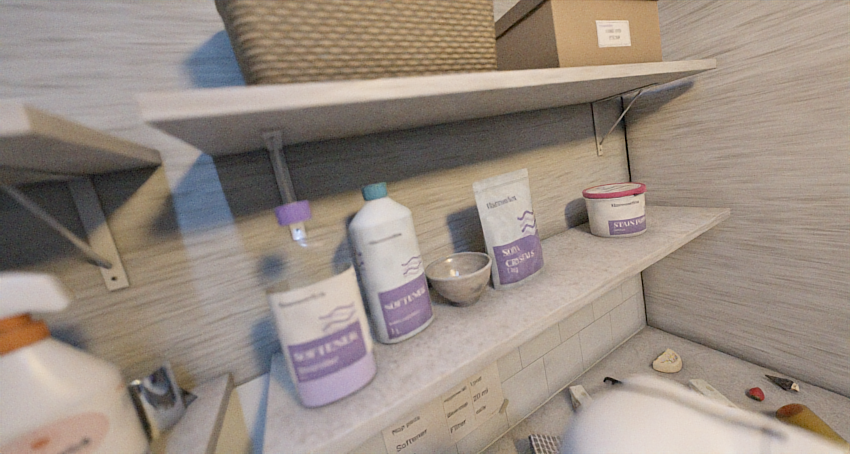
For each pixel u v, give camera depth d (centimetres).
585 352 84.9
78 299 38.3
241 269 46.4
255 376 47.7
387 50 33.8
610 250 60.4
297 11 28.9
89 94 38.2
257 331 47.7
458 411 64.9
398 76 34.8
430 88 33.8
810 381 68.1
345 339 34.2
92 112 38.3
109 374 27.6
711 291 80.8
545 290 49.9
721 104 69.9
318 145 51.0
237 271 46.1
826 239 61.0
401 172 58.1
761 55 62.6
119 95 39.4
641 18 54.9
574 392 72.9
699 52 71.1
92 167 34.3
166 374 36.5
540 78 41.6
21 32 35.4
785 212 65.1
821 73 56.6
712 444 17.1
